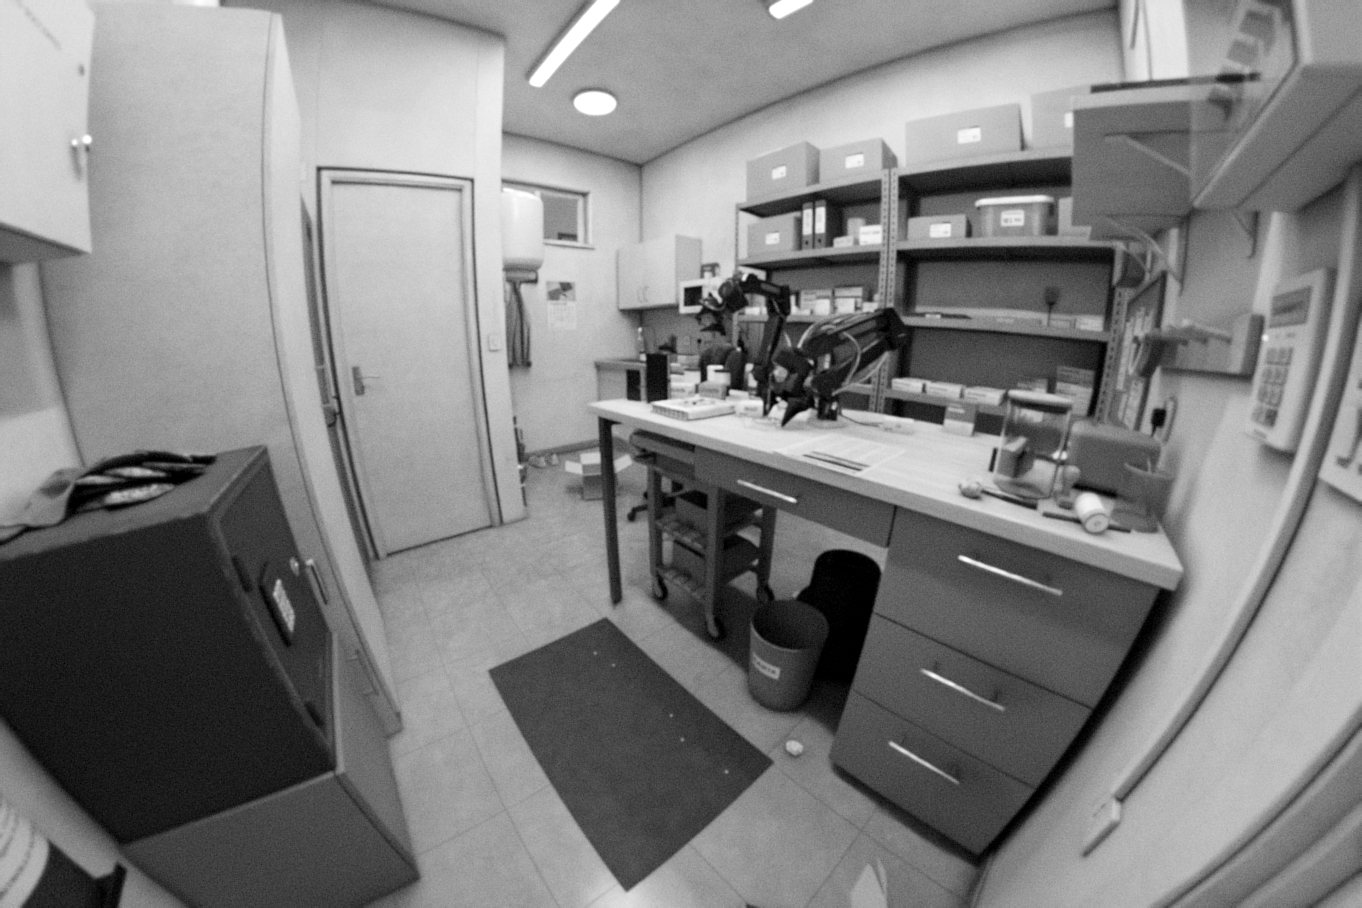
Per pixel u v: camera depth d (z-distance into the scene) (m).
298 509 0.761
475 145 1.783
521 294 3.211
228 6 0.823
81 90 0.242
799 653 1.074
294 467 0.742
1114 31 0.990
